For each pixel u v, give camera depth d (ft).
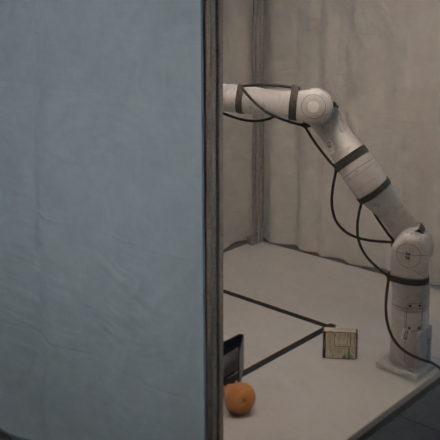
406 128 8.789
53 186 5.389
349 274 9.159
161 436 5.057
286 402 6.532
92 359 5.453
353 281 8.964
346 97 9.288
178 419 4.974
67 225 5.382
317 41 9.428
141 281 5.008
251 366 7.097
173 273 4.838
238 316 8.077
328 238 9.624
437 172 8.662
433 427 11.185
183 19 4.552
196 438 4.916
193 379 4.866
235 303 8.377
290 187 9.952
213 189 4.678
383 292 8.677
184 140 4.662
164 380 4.984
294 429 6.161
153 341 4.996
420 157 8.810
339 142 7.073
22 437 6.010
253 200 10.080
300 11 9.521
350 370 7.042
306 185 9.717
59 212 5.395
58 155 5.333
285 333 7.722
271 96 6.998
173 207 4.772
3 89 5.633
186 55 4.572
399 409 6.663
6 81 5.608
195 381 4.859
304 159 9.687
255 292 8.653
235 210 10.062
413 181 8.859
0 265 5.890
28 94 5.529
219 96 4.633
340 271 9.244
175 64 4.626
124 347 5.180
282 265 9.410
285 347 7.445
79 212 5.320
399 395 6.648
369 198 6.910
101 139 5.130
